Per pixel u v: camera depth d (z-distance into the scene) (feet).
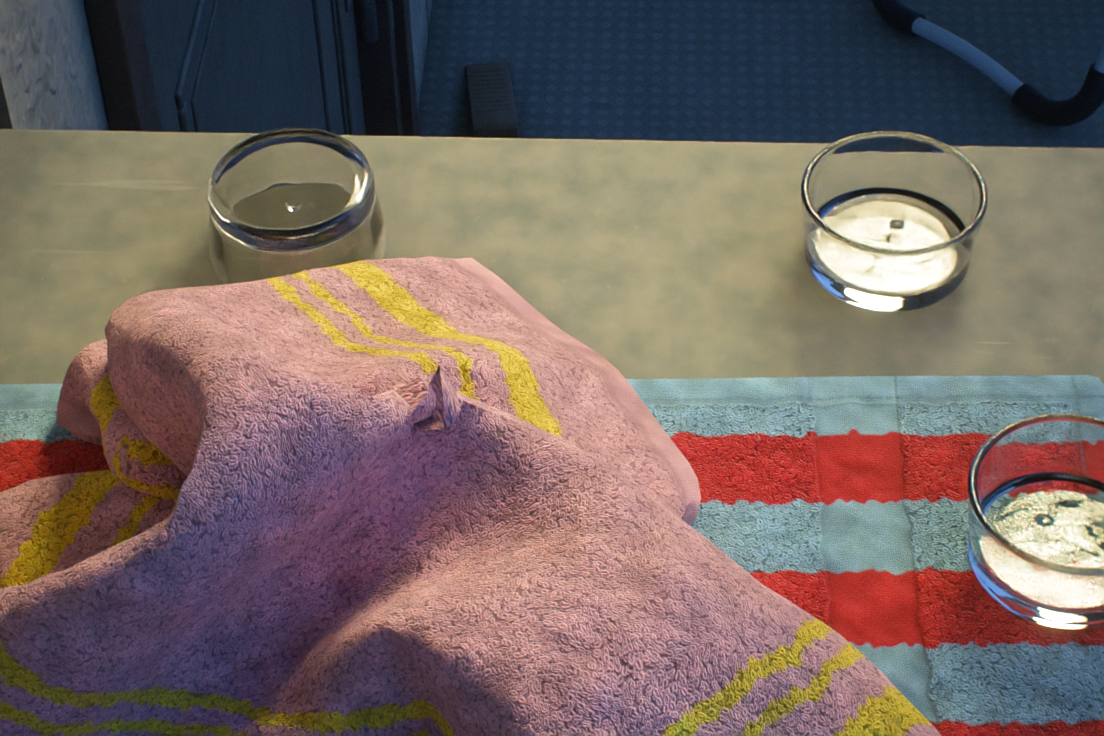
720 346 2.309
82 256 2.414
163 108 4.061
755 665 1.856
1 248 2.425
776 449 2.198
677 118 7.388
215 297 2.159
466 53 7.630
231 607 1.949
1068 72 7.506
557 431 2.124
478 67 7.548
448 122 7.396
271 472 1.838
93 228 2.443
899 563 2.102
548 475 1.958
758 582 1.928
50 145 2.535
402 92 6.809
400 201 2.463
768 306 2.346
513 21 7.740
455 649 1.826
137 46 3.290
